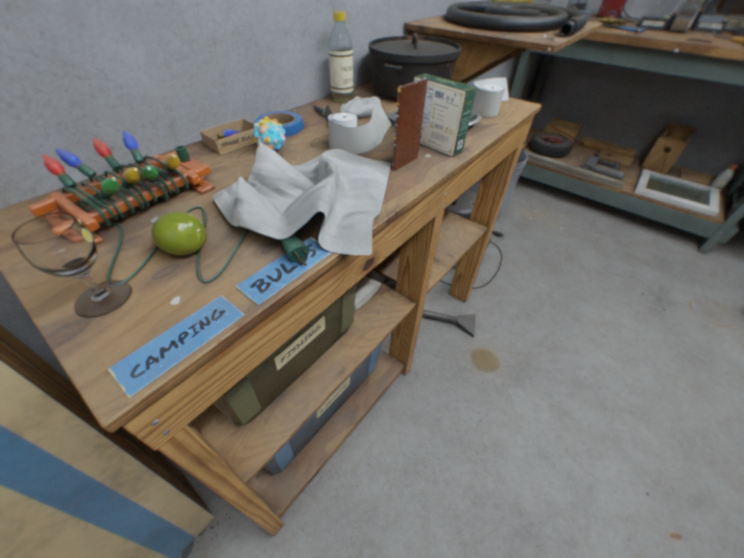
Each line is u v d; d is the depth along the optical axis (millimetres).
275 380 710
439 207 741
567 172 2052
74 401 620
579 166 2063
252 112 835
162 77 654
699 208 1760
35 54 514
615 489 1035
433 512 986
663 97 2030
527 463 1083
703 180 1981
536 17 975
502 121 871
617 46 1608
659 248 1867
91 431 596
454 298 1583
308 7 820
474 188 1944
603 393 1256
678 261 1792
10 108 519
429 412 1196
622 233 1961
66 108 569
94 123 607
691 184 1922
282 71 846
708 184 1955
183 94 697
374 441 1124
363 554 916
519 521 974
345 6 900
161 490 771
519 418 1186
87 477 622
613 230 1980
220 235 519
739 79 1427
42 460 551
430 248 827
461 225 1260
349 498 1008
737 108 1867
